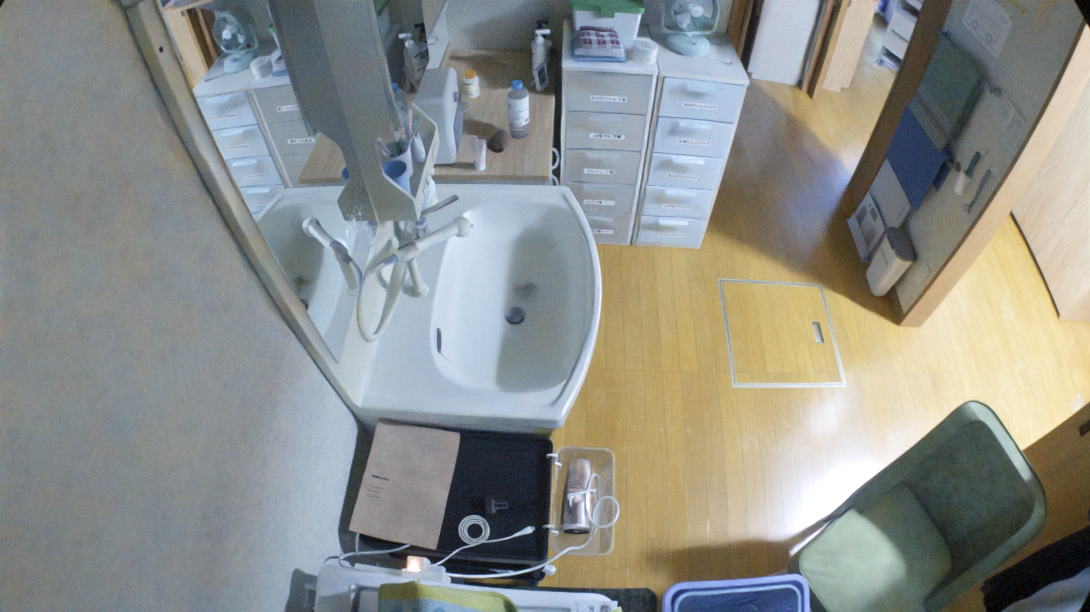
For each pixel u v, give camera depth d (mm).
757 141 2986
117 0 387
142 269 528
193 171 617
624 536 1802
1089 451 945
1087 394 1943
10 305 314
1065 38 922
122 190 476
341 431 1212
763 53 3212
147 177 520
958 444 1188
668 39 1823
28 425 332
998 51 1317
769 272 2438
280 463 901
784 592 1236
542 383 1425
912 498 1345
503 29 2023
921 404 2023
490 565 1349
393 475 1244
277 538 862
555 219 1639
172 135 557
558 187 1642
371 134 1123
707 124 1906
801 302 2342
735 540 1770
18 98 285
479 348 1507
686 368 2170
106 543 425
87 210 420
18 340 326
